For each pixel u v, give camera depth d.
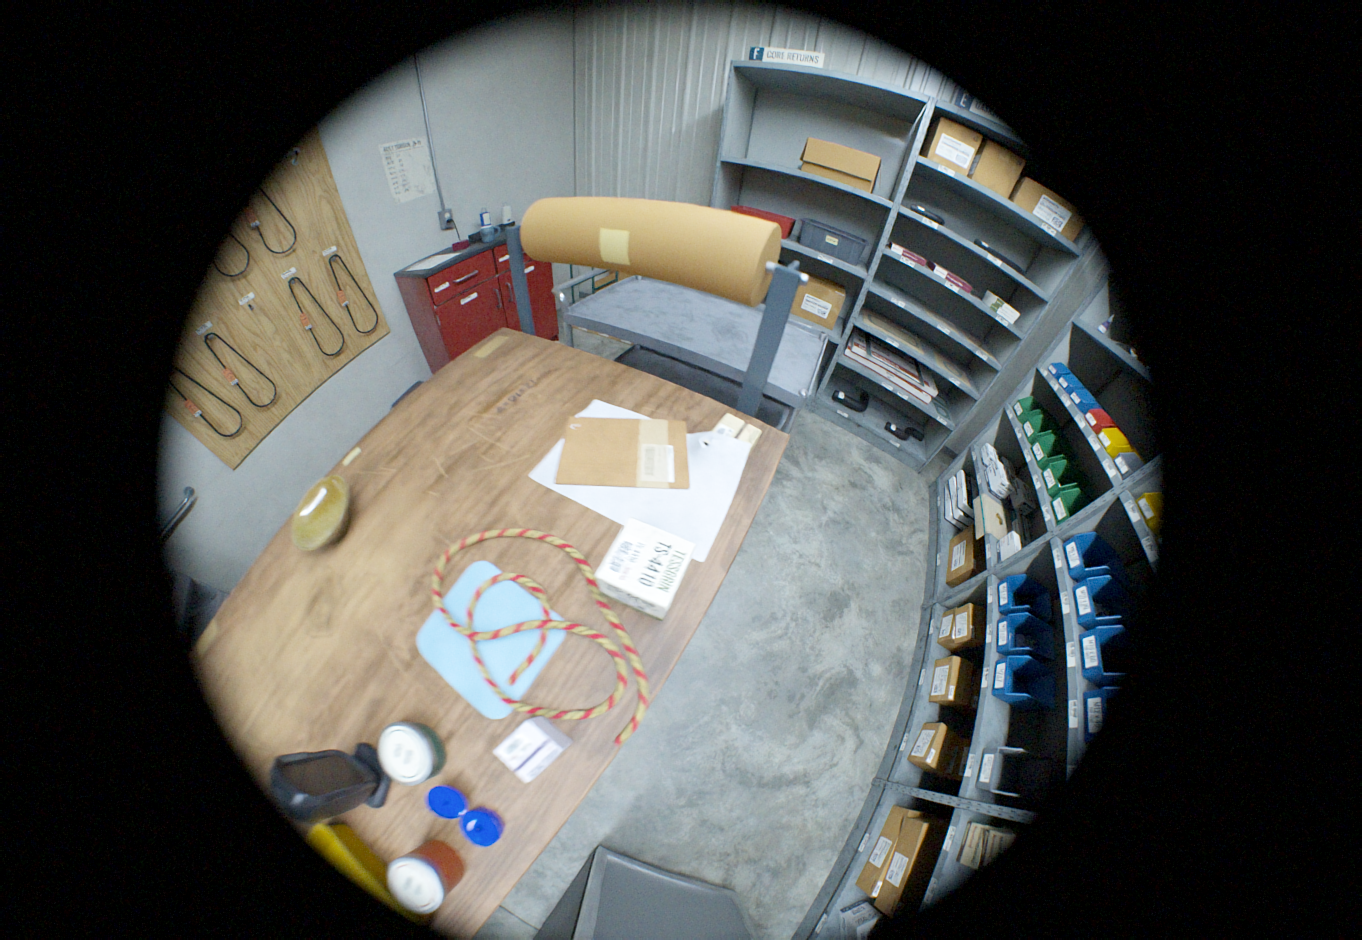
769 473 0.544
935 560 1.351
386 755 0.210
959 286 0.946
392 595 0.368
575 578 0.422
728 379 1.313
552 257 0.558
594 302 0.985
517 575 0.403
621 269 0.529
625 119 1.291
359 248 0.923
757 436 0.553
